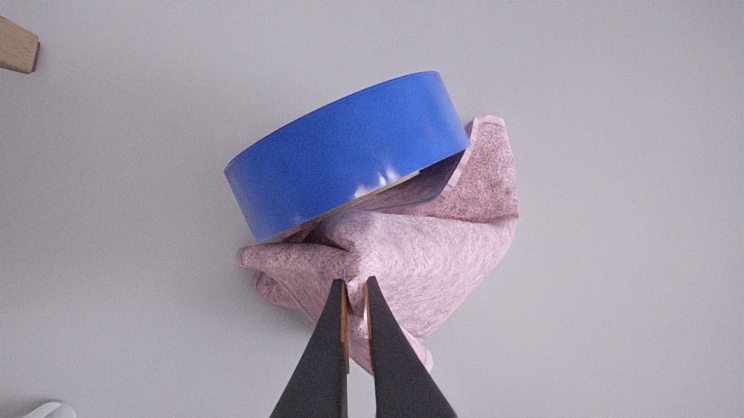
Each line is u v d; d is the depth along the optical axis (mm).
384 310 171
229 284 351
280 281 301
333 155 210
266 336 354
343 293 184
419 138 219
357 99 211
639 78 359
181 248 349
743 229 366
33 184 343
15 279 345
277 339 354
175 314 351
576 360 364
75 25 340
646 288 365
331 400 137
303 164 213
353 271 182
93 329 349
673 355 367
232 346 353
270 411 356
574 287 362
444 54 352
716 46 360
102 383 350
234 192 254
